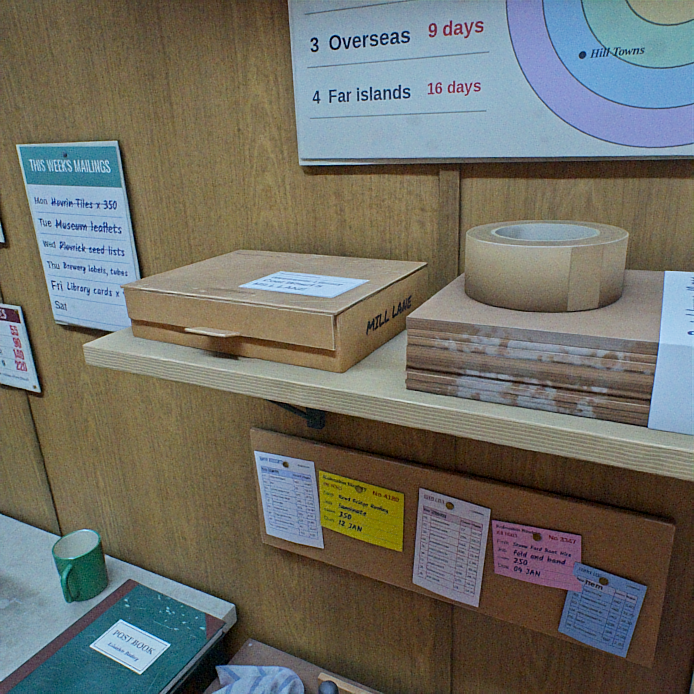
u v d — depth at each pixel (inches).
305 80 26.20
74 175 34.61
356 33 24.53
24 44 33.63
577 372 16.08
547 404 16.79
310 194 28.38
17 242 39.57
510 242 17.73
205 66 28.75
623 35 20.38
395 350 21.94
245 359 21.79
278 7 26.13
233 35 27.55
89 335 39.26
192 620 38.45
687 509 25.03
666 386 15.16
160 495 41.31
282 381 19.93
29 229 38.58
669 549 25.25
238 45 27.60
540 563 28.16
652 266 22.68
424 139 24.53
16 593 43.02
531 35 21.64
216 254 32.17
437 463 29.79
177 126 30.64
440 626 33.16
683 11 19.46
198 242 32.48
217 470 37.77
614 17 20.34
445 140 24.13
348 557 34.04
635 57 20.41
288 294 21.43
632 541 25.89
